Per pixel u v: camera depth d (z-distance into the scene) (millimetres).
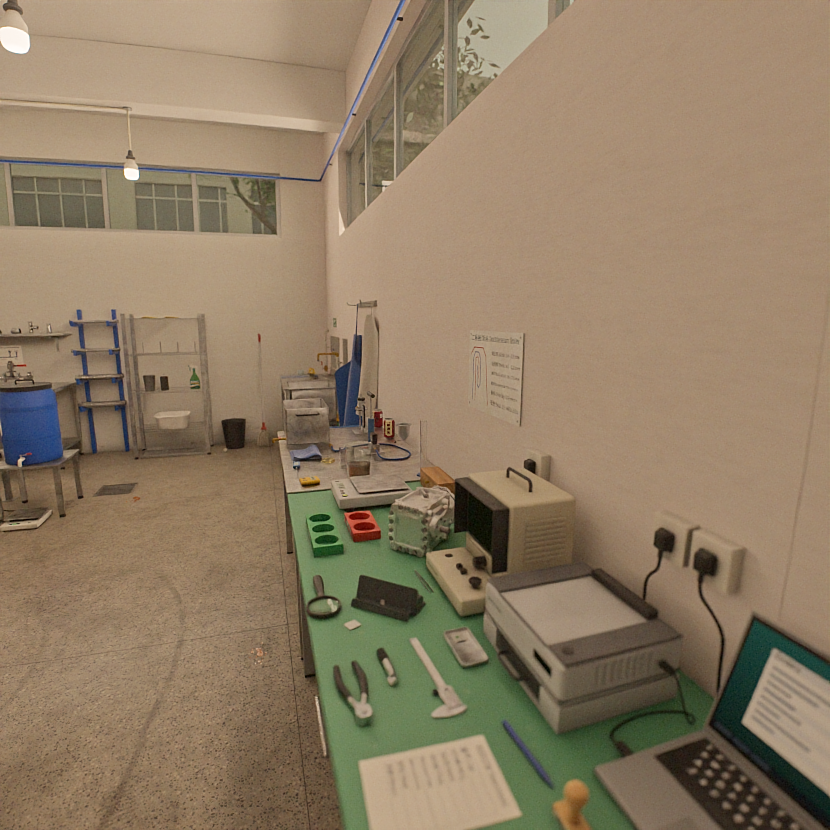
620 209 1108
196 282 5527
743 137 810
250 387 5908
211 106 3895
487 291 1783
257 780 1580
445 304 2190
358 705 871
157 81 3749
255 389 5930
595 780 734
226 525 3600
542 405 1471
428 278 2389
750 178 804
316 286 5936
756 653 763
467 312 1964
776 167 760
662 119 973
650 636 870
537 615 948
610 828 659
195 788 1543
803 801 648
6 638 2255
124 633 2328
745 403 840
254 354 5856
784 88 736
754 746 726
